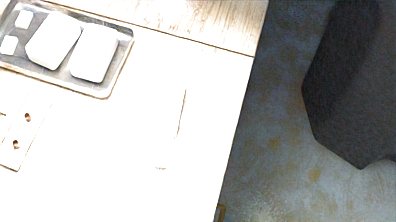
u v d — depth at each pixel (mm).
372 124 1422
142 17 758
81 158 636
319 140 1685
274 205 1581
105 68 680
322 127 1611
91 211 607
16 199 590
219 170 673
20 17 694
